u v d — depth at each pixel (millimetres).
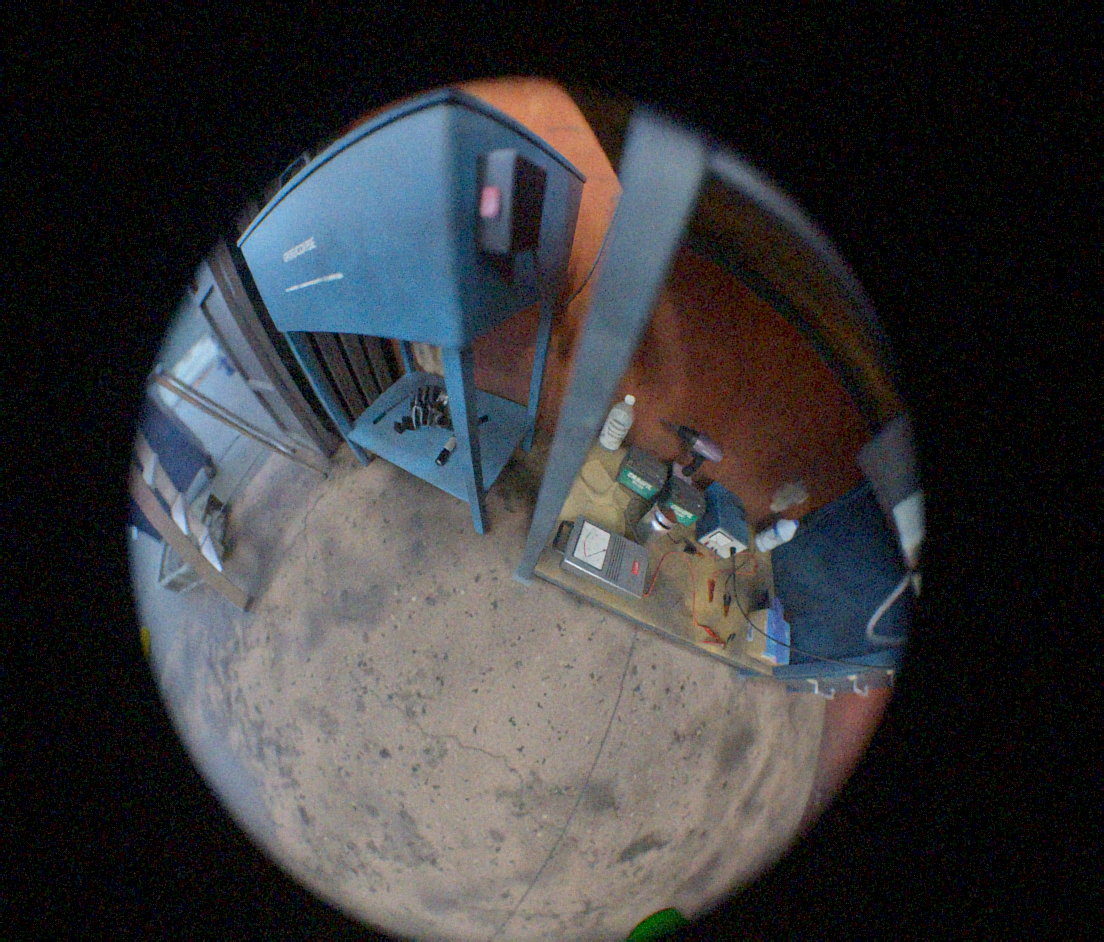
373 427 727
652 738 557
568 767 513
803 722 505
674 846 341
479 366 896
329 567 678
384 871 243
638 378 653
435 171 79
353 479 842
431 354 929
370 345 805
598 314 118
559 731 564
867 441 236
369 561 714
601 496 689
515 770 499
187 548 260
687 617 577
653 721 584
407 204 106
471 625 678
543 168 107
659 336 514
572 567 562
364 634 610
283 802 251
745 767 462
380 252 152
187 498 607
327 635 580
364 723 490
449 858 324
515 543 811
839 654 272
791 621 523
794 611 525
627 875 300
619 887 273
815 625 408
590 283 484
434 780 453
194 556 288
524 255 242
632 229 69
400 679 574
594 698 615
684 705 606
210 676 337
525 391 913
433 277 172
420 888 237
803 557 554
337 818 304
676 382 593
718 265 263
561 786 483
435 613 678
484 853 351
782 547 686
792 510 612
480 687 602
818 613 412
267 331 464
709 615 584
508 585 746
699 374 530
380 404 782
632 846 365
